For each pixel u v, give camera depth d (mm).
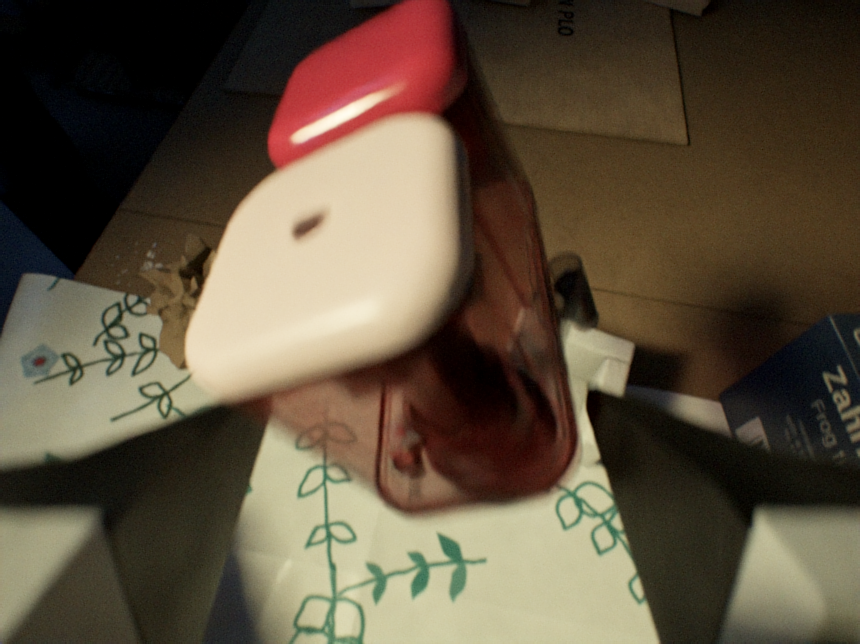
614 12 605
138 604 65
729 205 468
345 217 86
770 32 600
